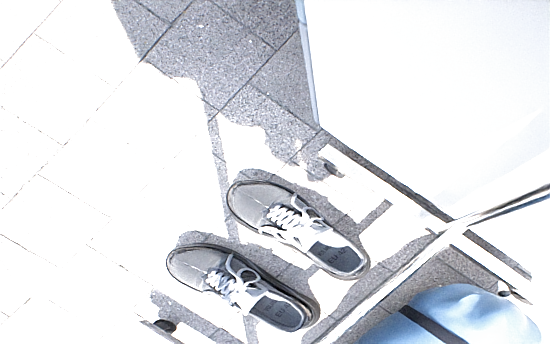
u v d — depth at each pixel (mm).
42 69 525
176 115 531
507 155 285
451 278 563
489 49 205
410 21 222
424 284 565
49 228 560
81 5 511
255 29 512
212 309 577
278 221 470
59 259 567
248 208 493
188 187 547
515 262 558
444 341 406
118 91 527
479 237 553
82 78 525
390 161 447
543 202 245
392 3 219
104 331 585
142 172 545
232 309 576
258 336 583
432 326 415
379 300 401
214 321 580
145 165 543
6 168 547
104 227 559
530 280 562
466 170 348
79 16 514
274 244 559
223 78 522
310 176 542
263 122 530
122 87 526
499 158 295
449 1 195
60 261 568
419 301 456
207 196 549
